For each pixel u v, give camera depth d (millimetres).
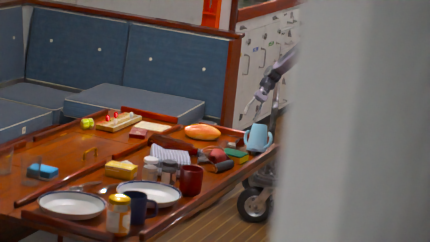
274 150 4059
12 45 5905
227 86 5517
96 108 5277
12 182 3391
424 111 1006
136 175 3606
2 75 5831
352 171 747
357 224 802
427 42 947
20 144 3776
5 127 5046
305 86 727
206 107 5608
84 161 3708
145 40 5715
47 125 5420
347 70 712
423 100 988
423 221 1155
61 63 5927
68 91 6001
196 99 5626
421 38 913
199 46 5597
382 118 813
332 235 741
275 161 5554
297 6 7504
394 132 874
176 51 5650
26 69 6022
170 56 5666
